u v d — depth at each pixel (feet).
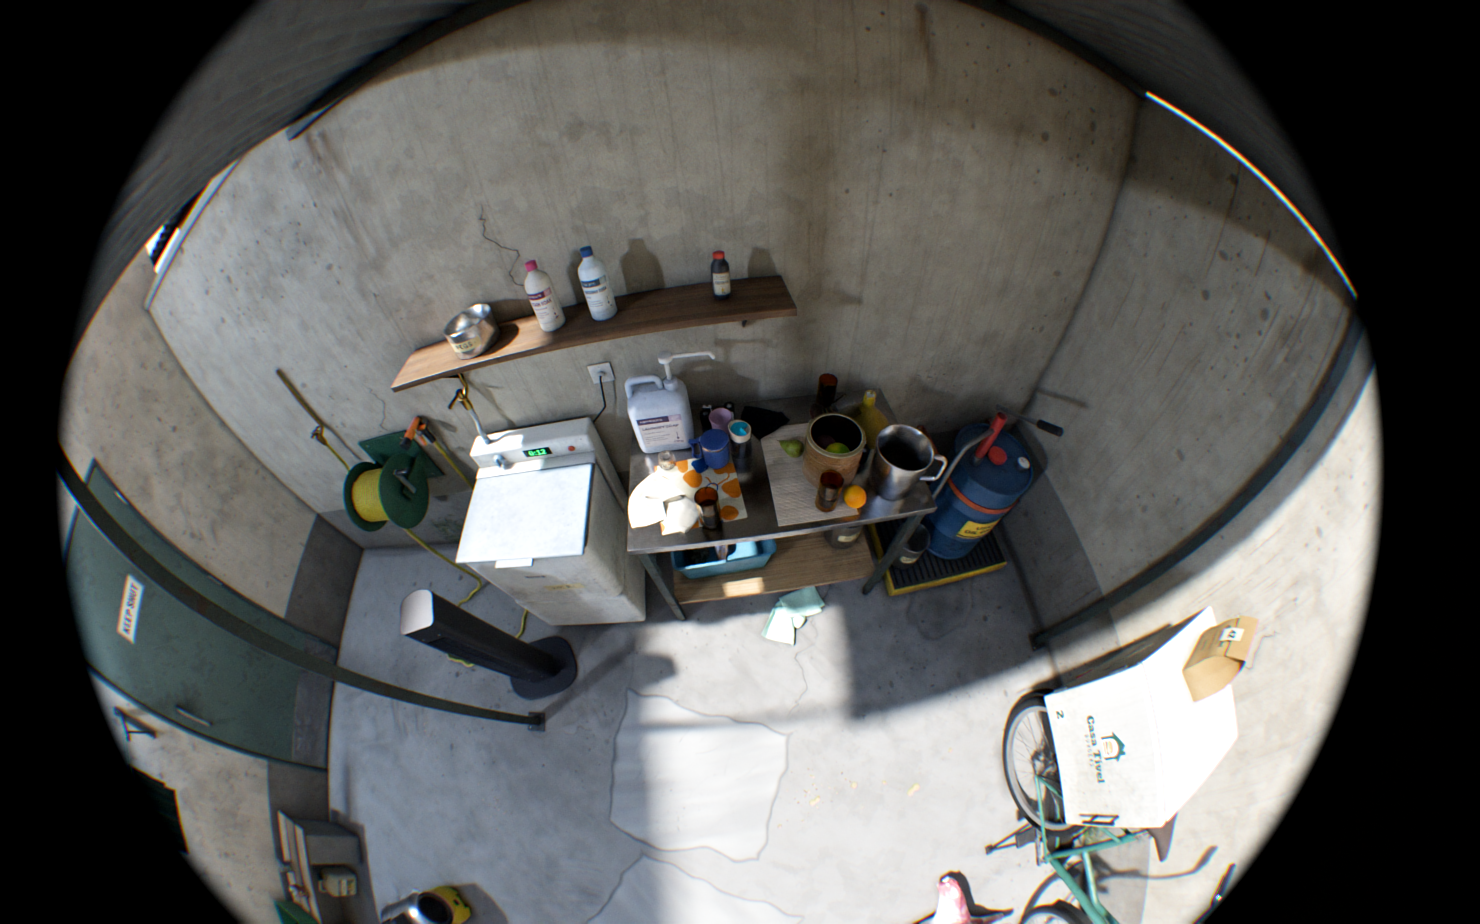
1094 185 2.337
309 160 1.512
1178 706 1.251
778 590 5.367
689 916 3.105
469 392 4.148
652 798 4.287
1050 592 4.883
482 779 4.327
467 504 5.955
